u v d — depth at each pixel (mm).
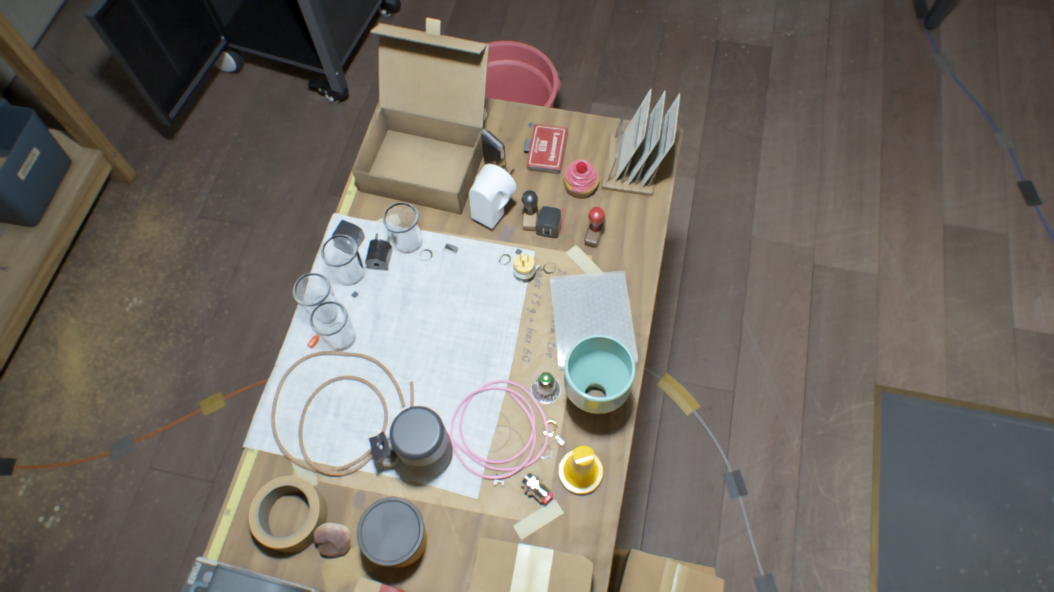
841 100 2569
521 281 1326
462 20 2767
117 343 2238
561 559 1031
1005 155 2457
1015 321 2204
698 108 2568
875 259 2303
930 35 2686
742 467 2038
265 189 2464
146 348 2229
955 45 2664
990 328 2196
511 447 1205
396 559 1056
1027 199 2381
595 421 1221
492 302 1316
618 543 1960
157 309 2284
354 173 1367
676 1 2784
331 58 2384
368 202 1413
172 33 2278
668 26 2732
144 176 2497
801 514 1982
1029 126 2505
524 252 1357
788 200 2401
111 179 2482
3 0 2586
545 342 1282
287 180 2477
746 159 2472
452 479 1184
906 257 2303
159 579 1947
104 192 2473
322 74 2670
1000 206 2375
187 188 2473
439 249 1364
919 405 2101
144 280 2328
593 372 1201
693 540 1959
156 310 2282
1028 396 2105
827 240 2335
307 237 2381
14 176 2072
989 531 1953
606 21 2749
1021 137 2486
